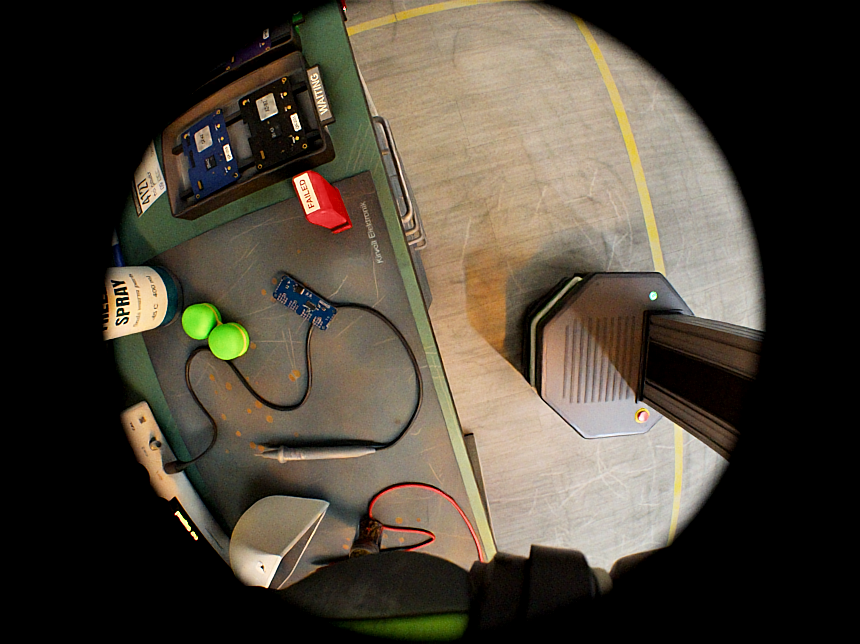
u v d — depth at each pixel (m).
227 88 0.227
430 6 0.888
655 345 0.735
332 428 0.291
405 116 0.952
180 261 0.272
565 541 1.165
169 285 0.257
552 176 0.966
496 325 1.041
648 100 0.912
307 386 0.282
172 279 0.264
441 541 0.307
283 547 0.229
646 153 0.942
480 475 0.849
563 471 1.115
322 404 0.287
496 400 1.080
